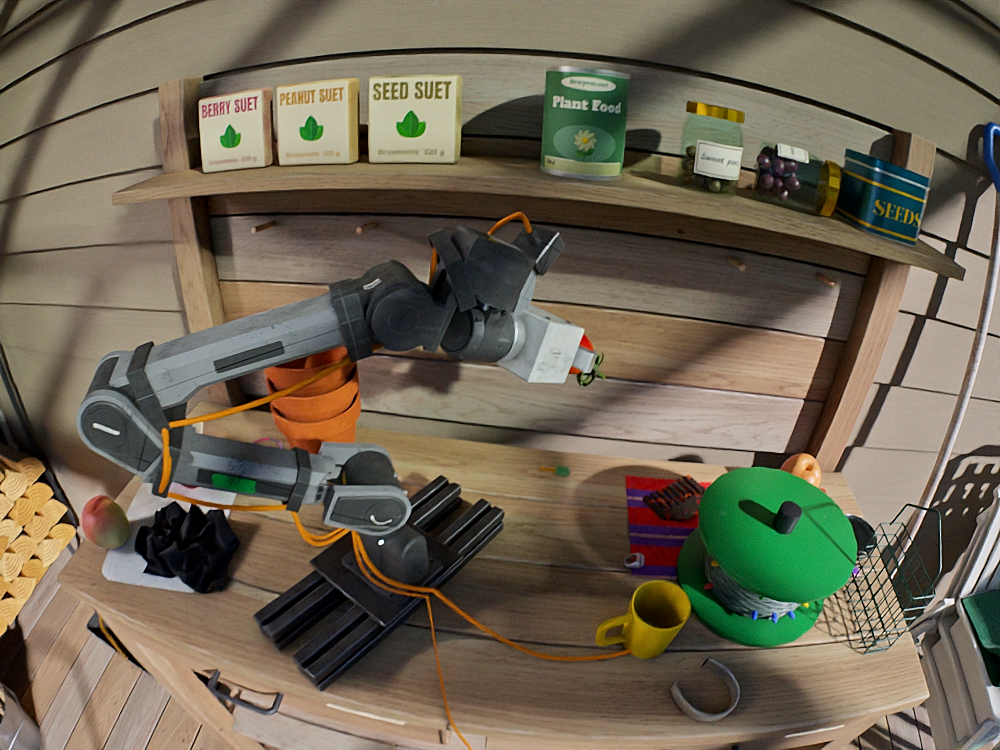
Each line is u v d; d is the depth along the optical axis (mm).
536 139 693
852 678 468
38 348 1071
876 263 647
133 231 849
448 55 619
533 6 593
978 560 787
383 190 734
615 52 608
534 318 514
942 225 619
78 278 932
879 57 518
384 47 642
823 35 529
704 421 861
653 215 699
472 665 535
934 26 447
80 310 986
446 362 875
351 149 606
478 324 466
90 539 565
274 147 643
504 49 638
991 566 786
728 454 930
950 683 733
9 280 972
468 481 805
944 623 848
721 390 831
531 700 497
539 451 874
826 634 536
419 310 424
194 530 647
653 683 509
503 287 452
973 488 879
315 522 711
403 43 637
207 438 444
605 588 634
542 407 892
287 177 571
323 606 572
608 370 837
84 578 547
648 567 662
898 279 627
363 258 796
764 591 493
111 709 1029
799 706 452
